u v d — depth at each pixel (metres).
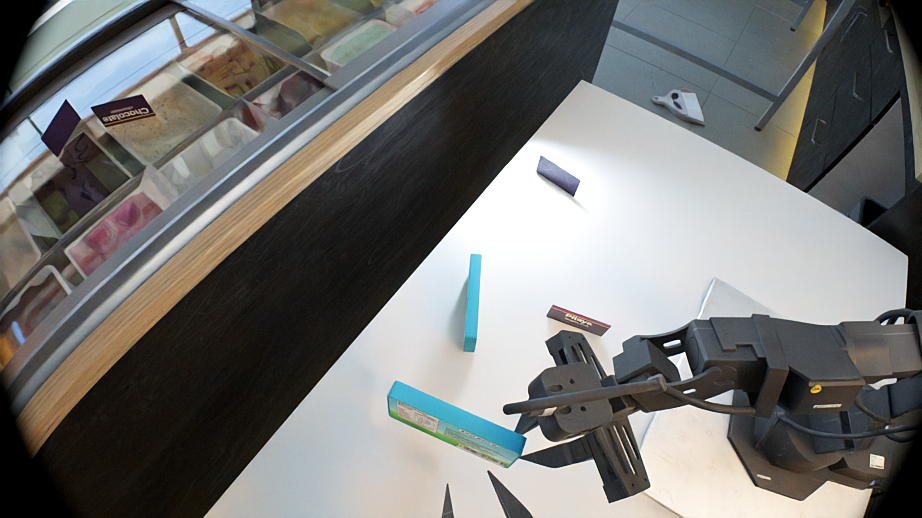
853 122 1.292
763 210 0.878
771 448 0.590
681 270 0.793
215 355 0.677
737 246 0.827
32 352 0.472
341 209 0.769
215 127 0.883
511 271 0.776
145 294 0.512
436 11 0.898
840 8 1.425
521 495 0.591
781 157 1.947
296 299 0.803
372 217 0.881
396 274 1.163
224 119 0.901
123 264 0.545
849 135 1.278
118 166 0.848
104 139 0.942
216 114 0.943
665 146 0.959
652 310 0.748
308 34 1.169
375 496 0.581
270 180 0.613
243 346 0.733
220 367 0.705
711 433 0.631
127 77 0.923
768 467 0.596
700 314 0.736
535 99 1.356
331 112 0.712
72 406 0.461
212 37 1.047
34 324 0.650
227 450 0.873
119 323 0.490
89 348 0.471
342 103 0.723
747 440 0.617
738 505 0.576
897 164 1.166
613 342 0.715
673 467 0.605
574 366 0.306
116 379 0.512
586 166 0.916
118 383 0.519
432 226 1.196
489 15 0.855
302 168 0.627
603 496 0.592
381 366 0.678
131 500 0.655
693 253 0.813
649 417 0.653
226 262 0.591
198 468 0.805
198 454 0.780
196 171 0.893
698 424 0.638
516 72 1.106
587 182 0.893
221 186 0.618
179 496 0.792
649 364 0.317
